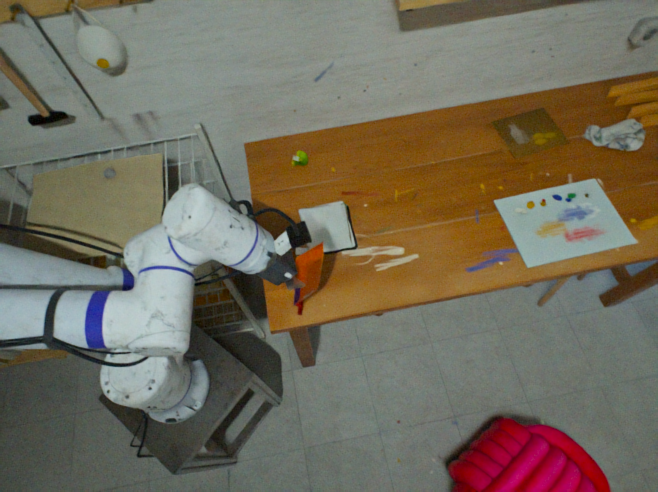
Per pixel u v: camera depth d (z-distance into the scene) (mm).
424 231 1244
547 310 1932
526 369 1818
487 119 1429
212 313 1798
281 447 1722
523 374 1809
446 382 1808
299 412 1780
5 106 1139
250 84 1224
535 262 1177
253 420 1643
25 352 1893
